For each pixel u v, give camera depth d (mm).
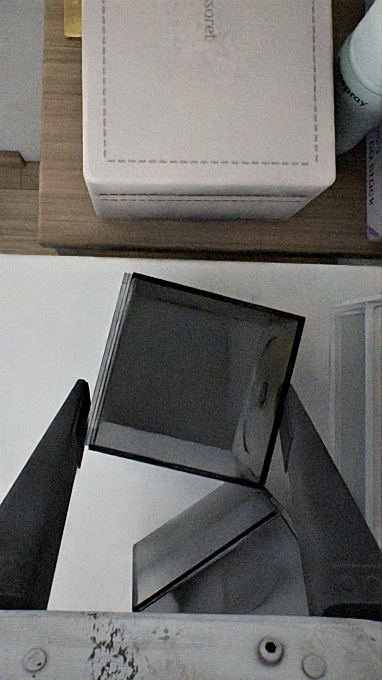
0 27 602
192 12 289
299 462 216
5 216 1052
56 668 147
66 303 311
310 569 188
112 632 154
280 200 325
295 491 218
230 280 320
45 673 146
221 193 307
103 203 326
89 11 284
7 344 308
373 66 273
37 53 656
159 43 287
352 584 171
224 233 380
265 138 291
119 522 312
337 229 387
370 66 275
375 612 171
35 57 666
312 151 293
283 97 292
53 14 372
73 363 311
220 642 153
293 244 385
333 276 325
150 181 286
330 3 296
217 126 289
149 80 286
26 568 176
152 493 314
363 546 183
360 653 151
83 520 310
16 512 193
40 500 197
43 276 310
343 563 178
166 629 155
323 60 295
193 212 352
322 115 294
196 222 379
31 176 1058
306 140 293
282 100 292
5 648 151
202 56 289
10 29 605
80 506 310
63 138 372
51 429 226
